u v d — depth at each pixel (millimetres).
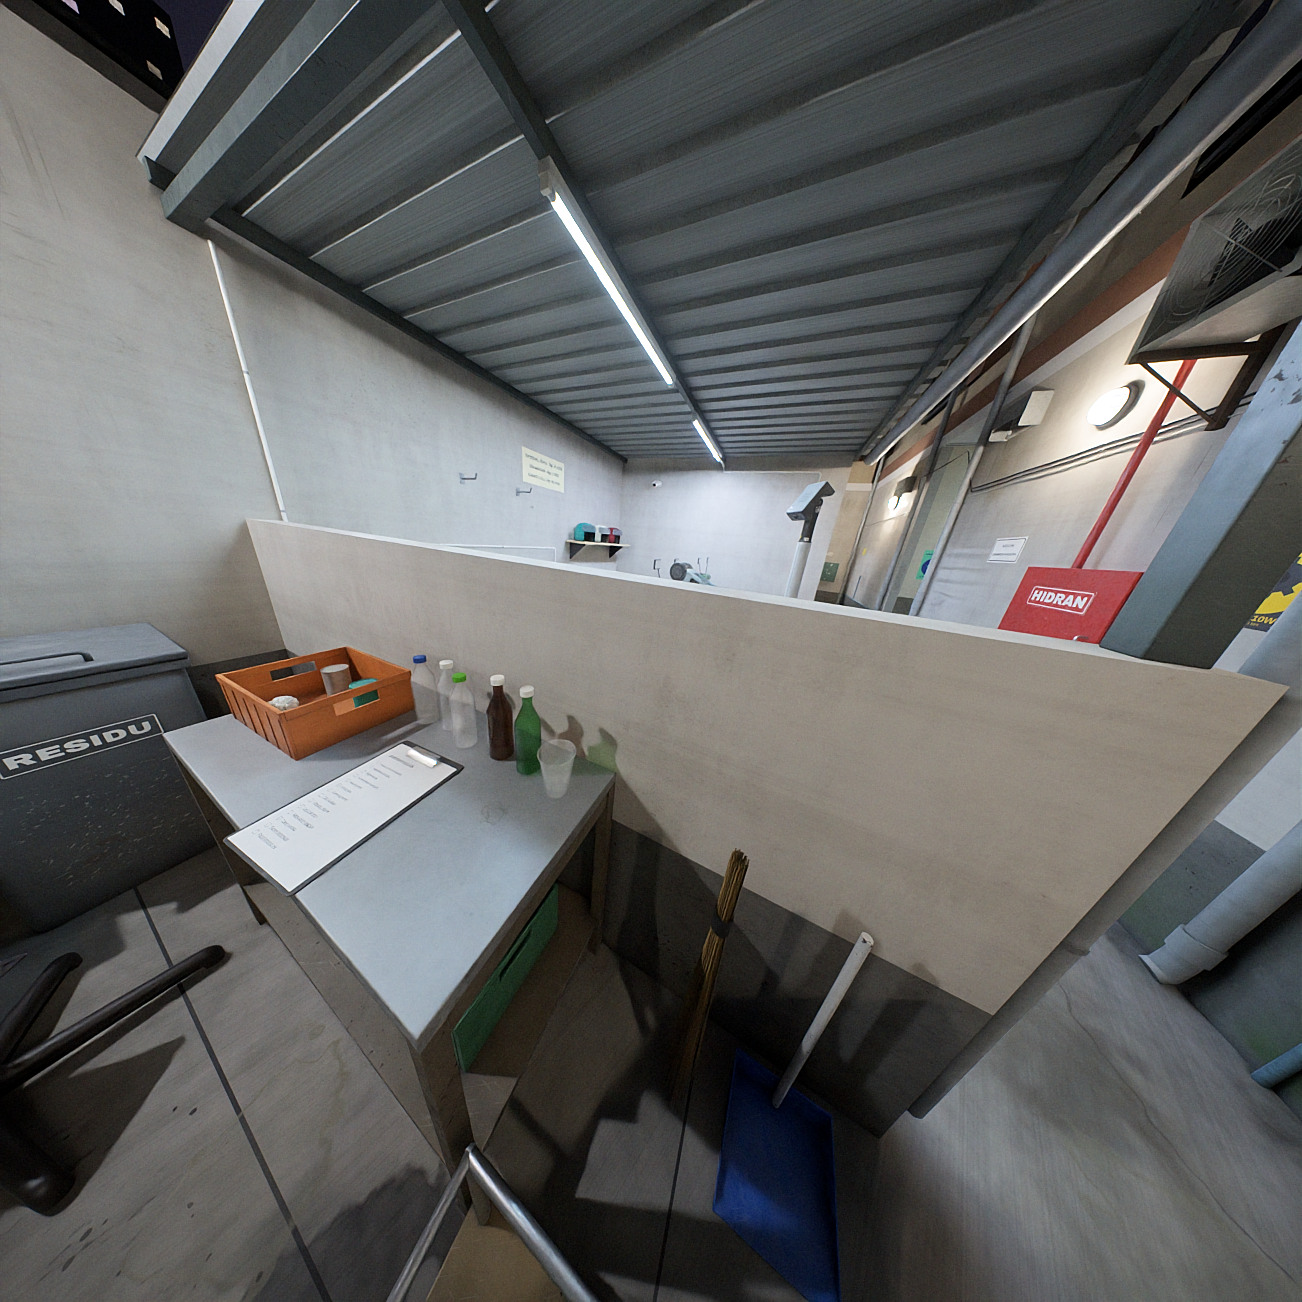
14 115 889
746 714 597
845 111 762
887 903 571
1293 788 933
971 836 484
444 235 1232
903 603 4454
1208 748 356
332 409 1620
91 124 980
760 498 3768
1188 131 675
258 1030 792
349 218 1199
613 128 840
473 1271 497
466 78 773
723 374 1977
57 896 923
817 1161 691
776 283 1294
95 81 972
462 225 1182
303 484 1583
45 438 1019
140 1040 759
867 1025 659
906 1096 662
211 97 858
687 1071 764
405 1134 677
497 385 2328
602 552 4418
